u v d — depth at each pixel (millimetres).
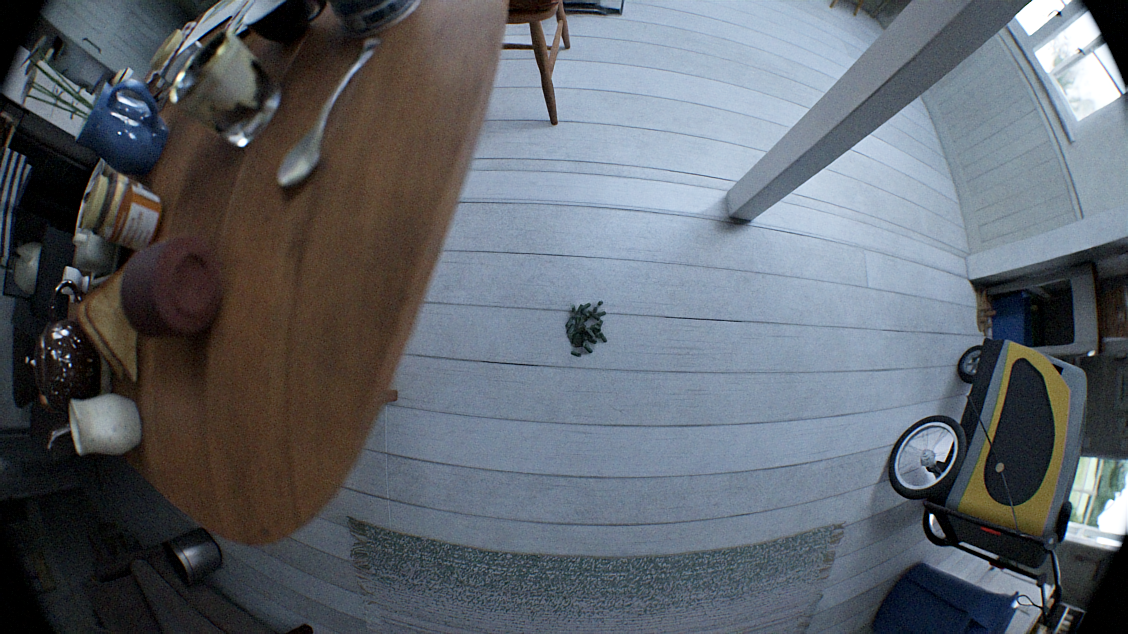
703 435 909
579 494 889
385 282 202
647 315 950
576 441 907
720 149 1015
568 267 962
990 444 459
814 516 869
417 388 920
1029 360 417
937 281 976
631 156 1006
